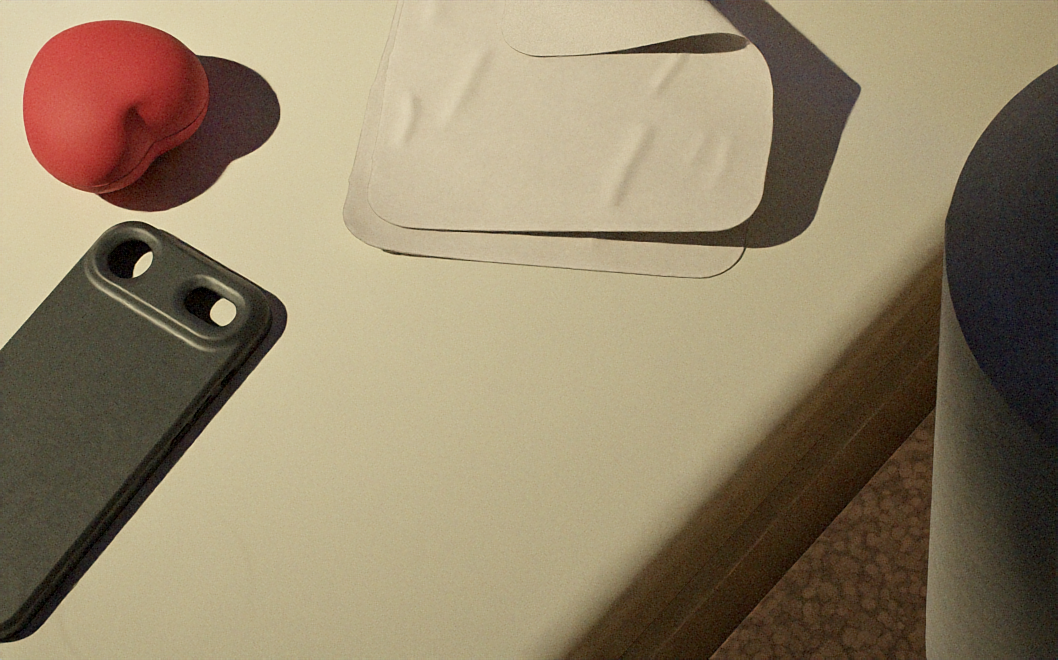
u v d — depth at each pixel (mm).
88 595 812
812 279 836
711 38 862
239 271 870
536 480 812
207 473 829
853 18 889
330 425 833
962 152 854
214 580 808
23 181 903
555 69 878
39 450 833
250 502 821
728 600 874
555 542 799
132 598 809
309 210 879
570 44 879
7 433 838
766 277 839
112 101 862
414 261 862
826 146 863
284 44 918
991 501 539
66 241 886
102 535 823
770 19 894
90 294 862
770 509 866
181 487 828
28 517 820
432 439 825
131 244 882
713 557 859
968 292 507
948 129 859
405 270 860
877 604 720
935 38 880
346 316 854
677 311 837
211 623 801
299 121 899
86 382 844
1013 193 518
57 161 866
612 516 801
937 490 599
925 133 860
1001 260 510
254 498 822
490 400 829
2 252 887
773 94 846
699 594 853
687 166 847
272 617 799
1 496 826
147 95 865
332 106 900
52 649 804
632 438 815
